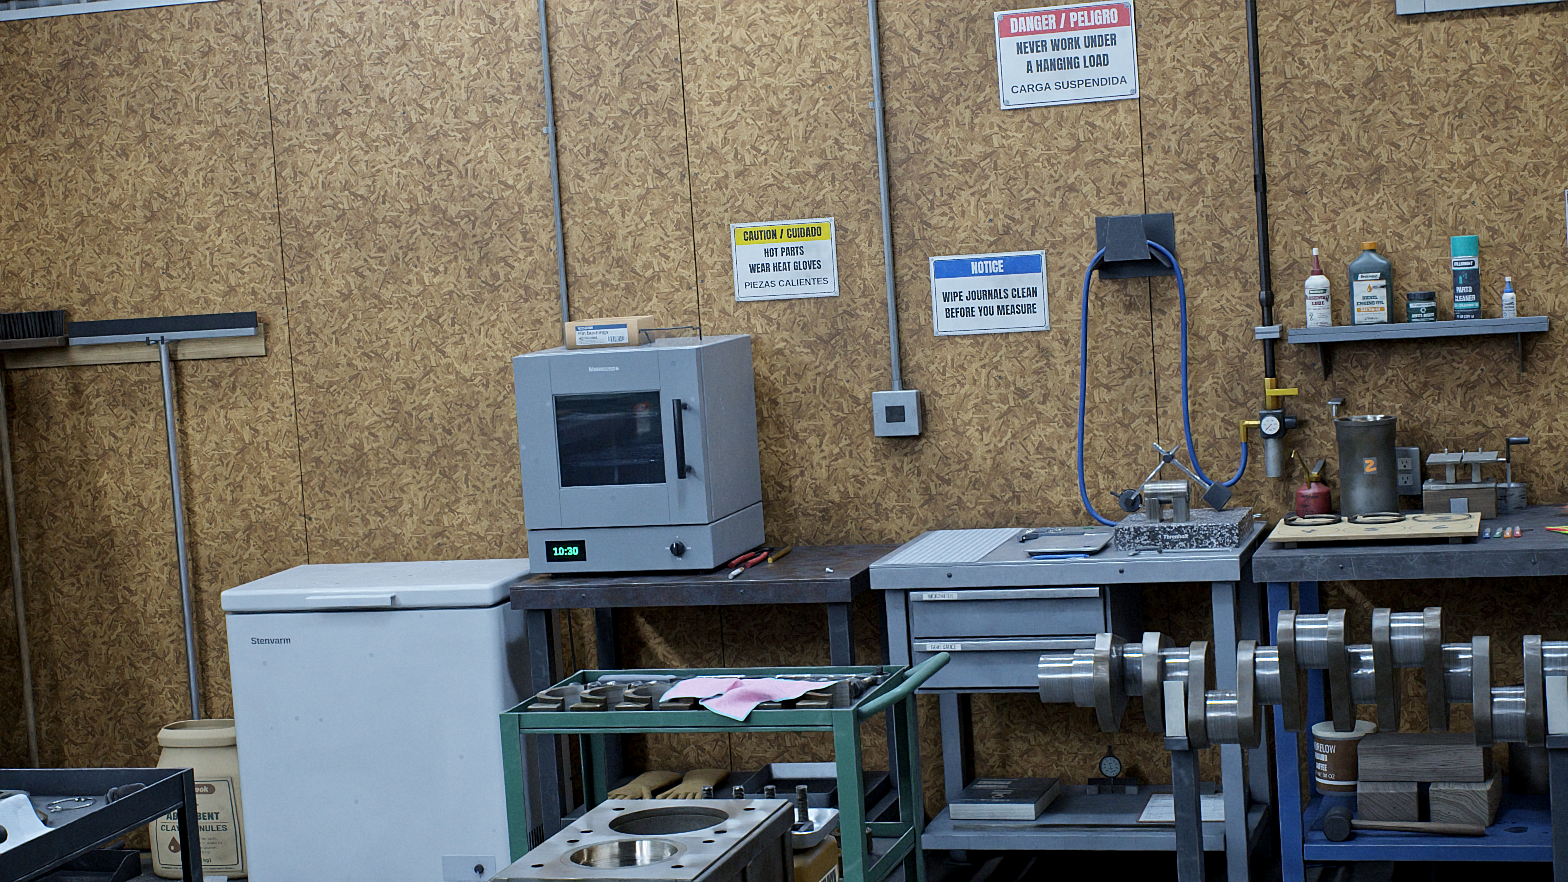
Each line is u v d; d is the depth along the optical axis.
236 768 7.616
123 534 7.948
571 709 5.272
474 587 7.047
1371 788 6.450
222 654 7.897
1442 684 4.863
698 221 7.349
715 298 7.359
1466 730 6.912
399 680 7.138
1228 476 7.016
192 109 7.741
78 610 8.017
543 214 7.473
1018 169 7.087
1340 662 4.897
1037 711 7.225
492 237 7.522
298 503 7.777
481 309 7.554
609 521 6.970
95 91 7.822
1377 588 6.938
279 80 7.655
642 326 7.112
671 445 6.901
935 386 7.211
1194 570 6.460
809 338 7.296
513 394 7.554
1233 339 6.975
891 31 7.145
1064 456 7.133
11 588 8.073
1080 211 7.053
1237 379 6.983
